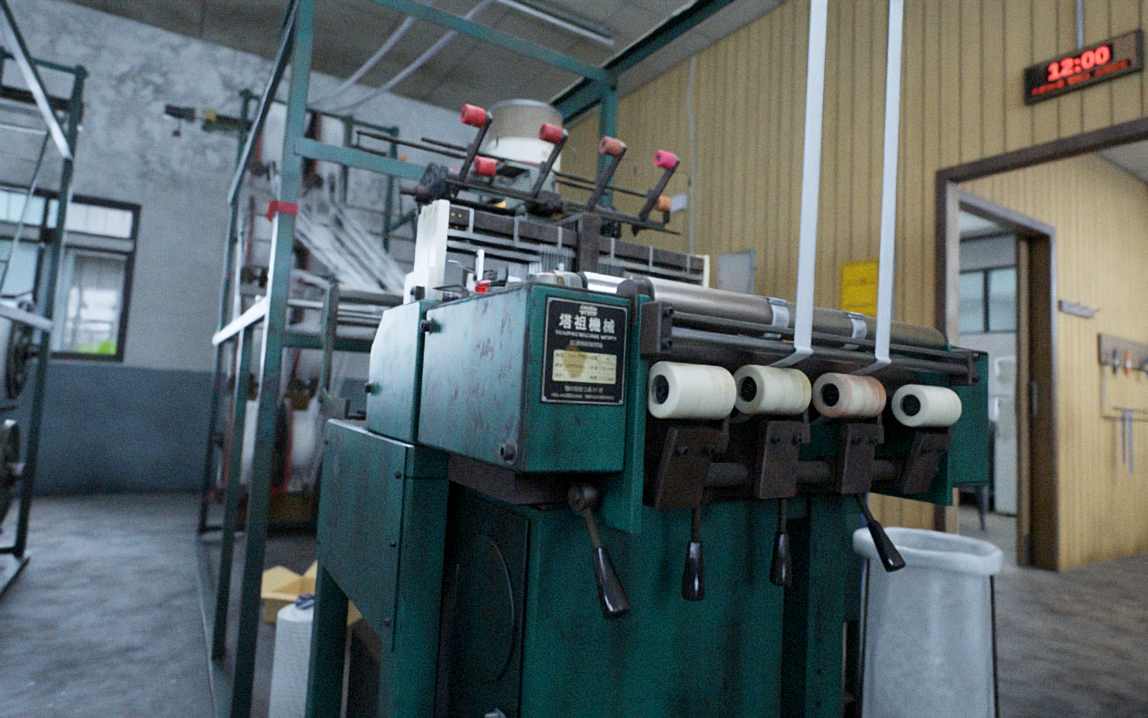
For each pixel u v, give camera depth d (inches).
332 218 147.33
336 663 43.34
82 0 180.28
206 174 198.31
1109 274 177.58
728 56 181.02
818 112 26.44
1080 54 106.88
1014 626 111.41
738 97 176.25
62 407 177.48
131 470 185.26
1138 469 182.43
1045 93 110.83
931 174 128.29
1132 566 163.31
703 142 186.78
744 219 170.44
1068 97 109.12
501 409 22.23
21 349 112.27
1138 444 183.22
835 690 34.29
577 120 245.18
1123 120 102.36
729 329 25.94
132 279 187.83
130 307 186.66
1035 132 112.96
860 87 143.85
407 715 29.02
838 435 38.54
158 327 190.13
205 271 197.19
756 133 169.44
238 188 129.92
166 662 79.81
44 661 78.32
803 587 33.79
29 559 117.16
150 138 190.85
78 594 101.79
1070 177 166.99
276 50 203.05
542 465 21.06
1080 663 96.24
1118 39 102.62
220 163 200.47
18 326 108.32
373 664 38.95
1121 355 177.57
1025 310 160.51
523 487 24.61
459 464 28.93
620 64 80.47
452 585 31.38
